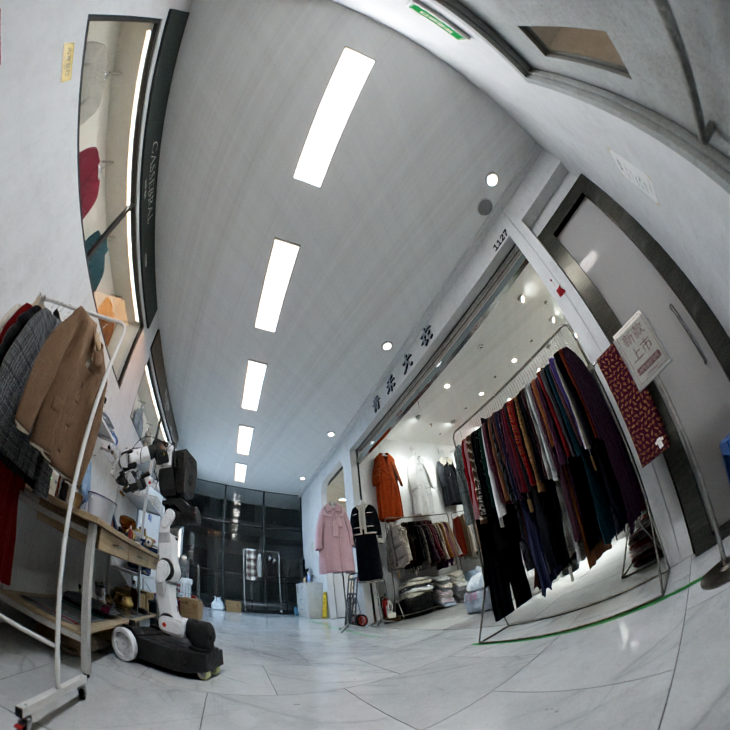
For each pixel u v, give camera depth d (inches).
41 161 18.78
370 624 140.82
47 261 29.85
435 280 135.36
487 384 206.50
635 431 44.04
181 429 196.40
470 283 123.96
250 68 61.70
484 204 109.19
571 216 75.80
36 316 20.27
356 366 170.73
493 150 92.71
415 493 215.02
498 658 41.27
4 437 13.07
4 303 18.04
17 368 16.31
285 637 103.26
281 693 35.86
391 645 80.41
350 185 98.86
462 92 76.65
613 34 11.67
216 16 44.73
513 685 26.53
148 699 16.33
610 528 40.36
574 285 71.81
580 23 14.30
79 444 27.43
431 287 138.01
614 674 14.51
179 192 84.38
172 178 79.59
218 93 64.37
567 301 77.40
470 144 91.04
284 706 29.79
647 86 13.66
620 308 58.38
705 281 28.17
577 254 73.37
